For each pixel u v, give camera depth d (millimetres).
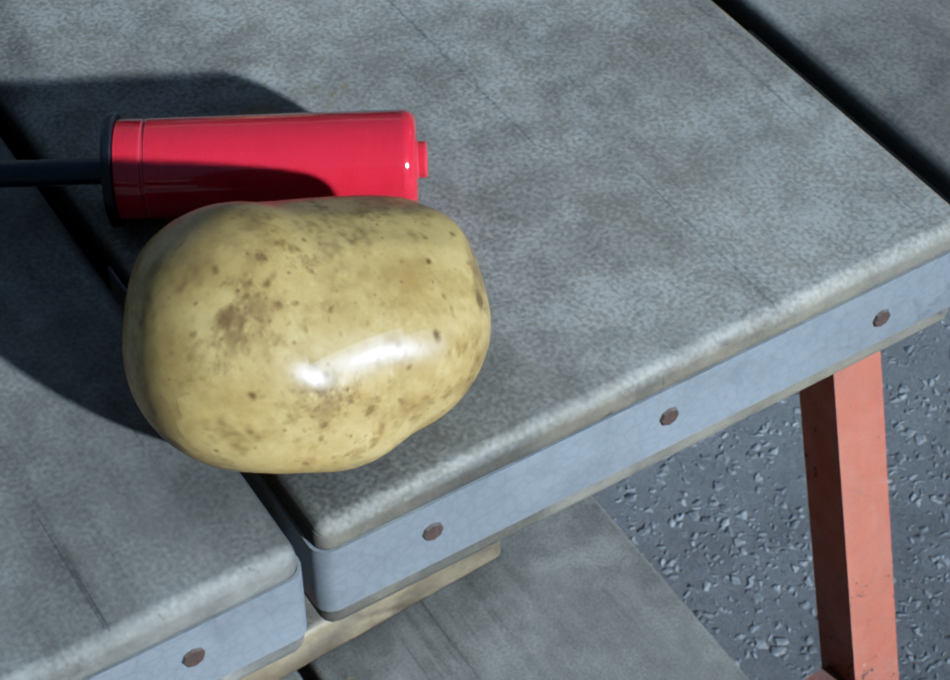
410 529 549
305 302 503
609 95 653
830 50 668
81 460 545
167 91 655
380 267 517
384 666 1092
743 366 590
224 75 660
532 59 665
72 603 513
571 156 632
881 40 672
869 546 1076
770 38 682
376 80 658
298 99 652
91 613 510
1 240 605
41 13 683
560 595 1125
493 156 632
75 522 531
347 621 1088
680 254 602
